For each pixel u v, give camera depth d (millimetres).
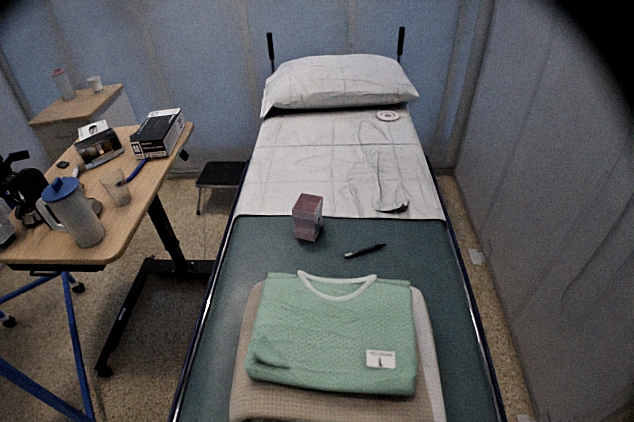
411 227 963
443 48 1727
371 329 647
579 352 1028
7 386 1556
